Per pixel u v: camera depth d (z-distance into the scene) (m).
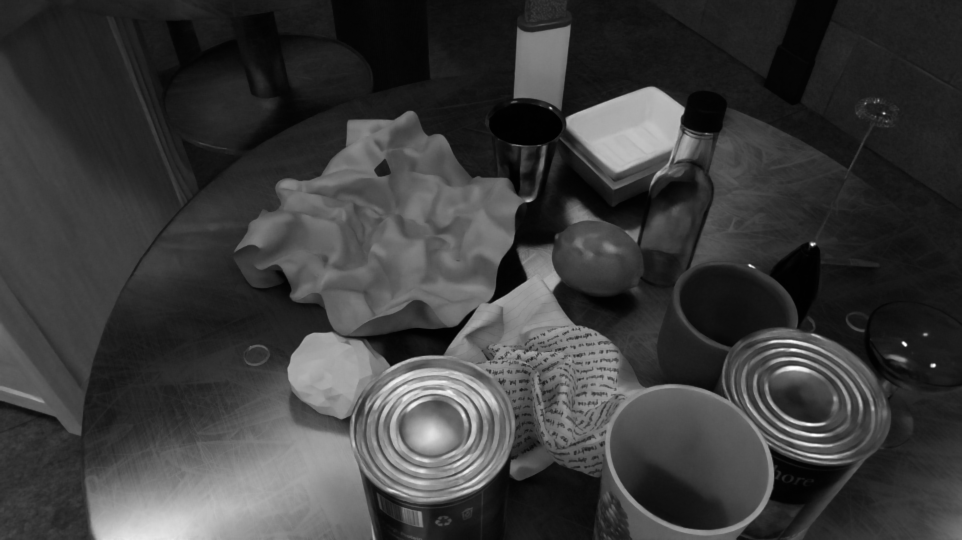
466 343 0.512
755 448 0.368
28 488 1.536
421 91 0.785
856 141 2.347
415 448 0.370
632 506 0.343
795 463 0.369
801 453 0.368
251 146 1.318
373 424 0.379
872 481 0.483
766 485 0.348
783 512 0.405
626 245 0.551
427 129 0.739
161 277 0.602
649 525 0.342
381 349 0.554
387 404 0.388
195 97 1.419
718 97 0.490
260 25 1.313
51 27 1.288
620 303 0.585
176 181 1.714
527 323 0.553
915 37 2.060
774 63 2.476
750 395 0.392
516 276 0.605
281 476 0.483
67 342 1.495
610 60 2.665
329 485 0.479
